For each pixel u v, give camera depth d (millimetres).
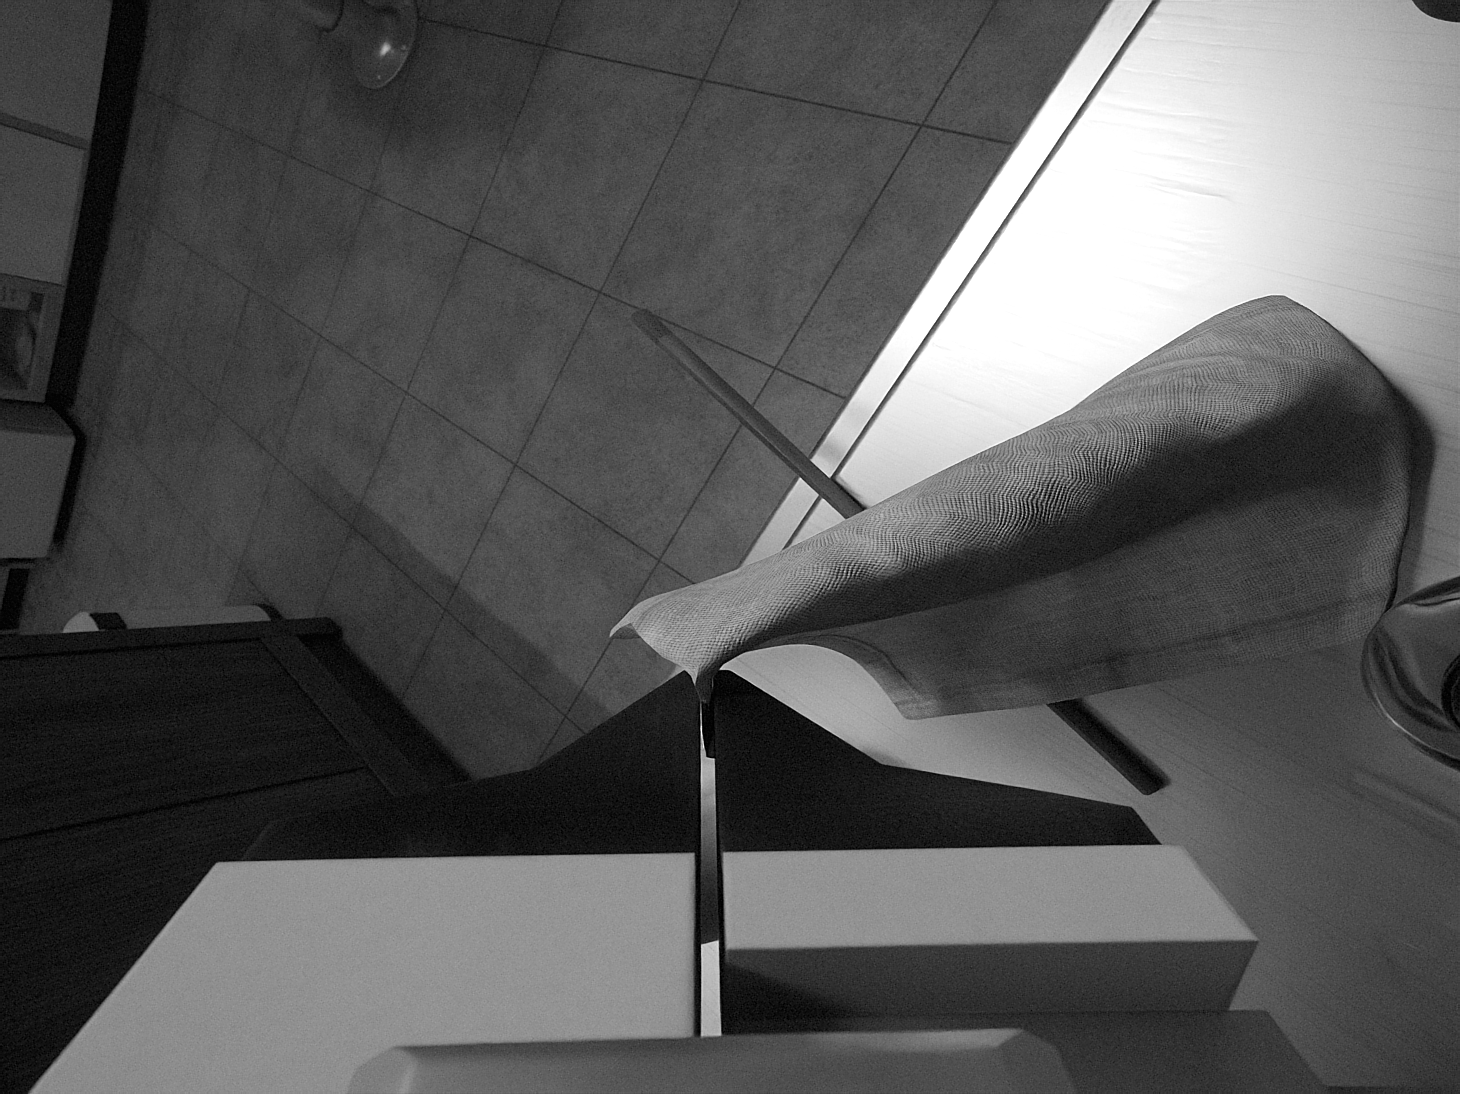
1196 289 202
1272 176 193
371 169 1828
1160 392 163
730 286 1252
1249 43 196
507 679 1584
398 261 1775
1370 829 185
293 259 2044
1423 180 178
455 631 1680
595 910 67
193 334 2400
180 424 2470
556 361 1485
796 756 96
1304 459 172
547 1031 56
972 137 1027
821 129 1153
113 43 2503
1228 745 200
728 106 1247
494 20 1566
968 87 1029
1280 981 195
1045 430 158
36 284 2695
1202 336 190
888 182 1095
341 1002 59
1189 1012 68
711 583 138
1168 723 208
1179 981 67
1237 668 199
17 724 1378
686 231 1301
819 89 1154
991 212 264
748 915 66
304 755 1520
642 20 1346
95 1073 54
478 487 1625
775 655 278
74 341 2912
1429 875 179
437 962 62
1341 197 186
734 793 86
